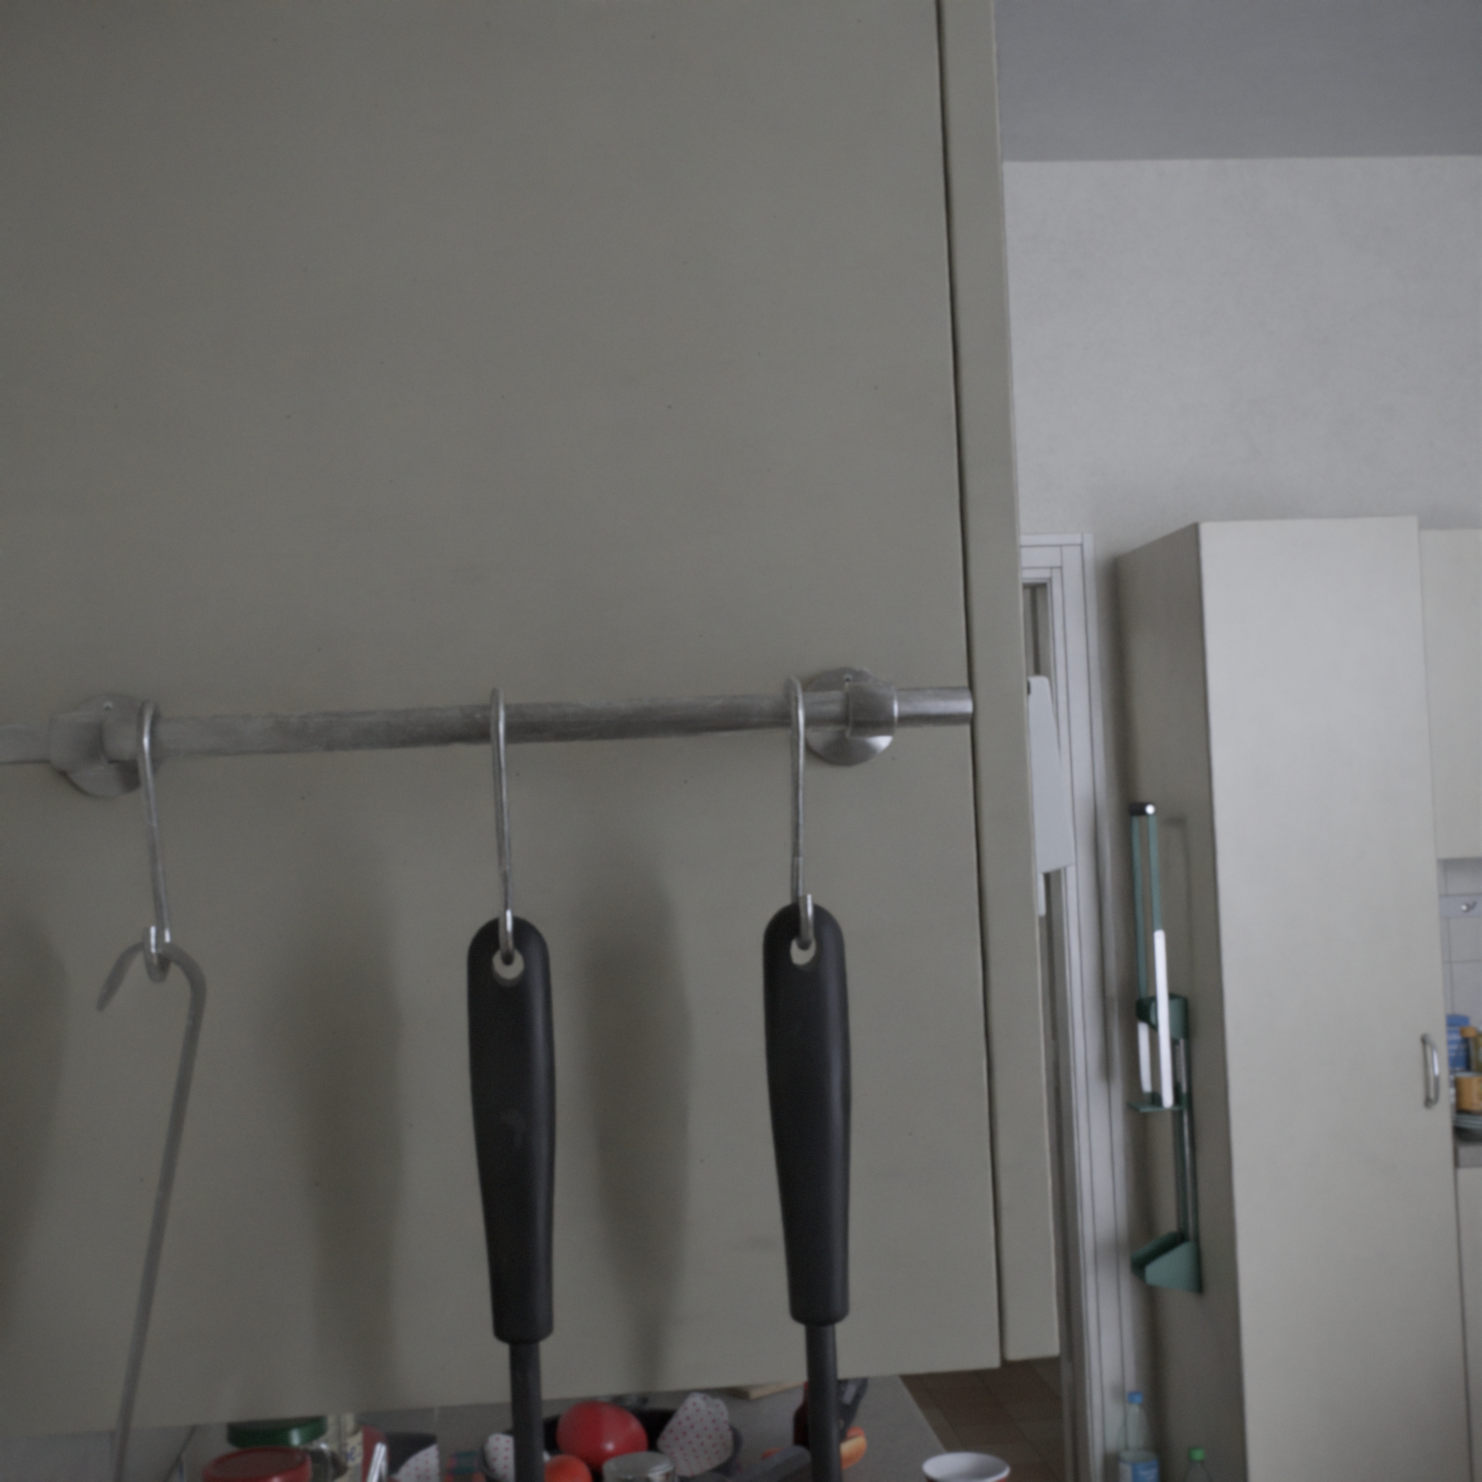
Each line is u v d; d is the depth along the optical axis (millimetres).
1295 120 4367
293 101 641
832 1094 593
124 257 635
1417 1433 3957
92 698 625
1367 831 3992
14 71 634
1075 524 4554
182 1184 626
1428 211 4658
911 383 656
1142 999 4277
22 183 633
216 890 630
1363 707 4000
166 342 635
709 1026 643
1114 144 4476
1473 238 4665
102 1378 622
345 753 635
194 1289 625
